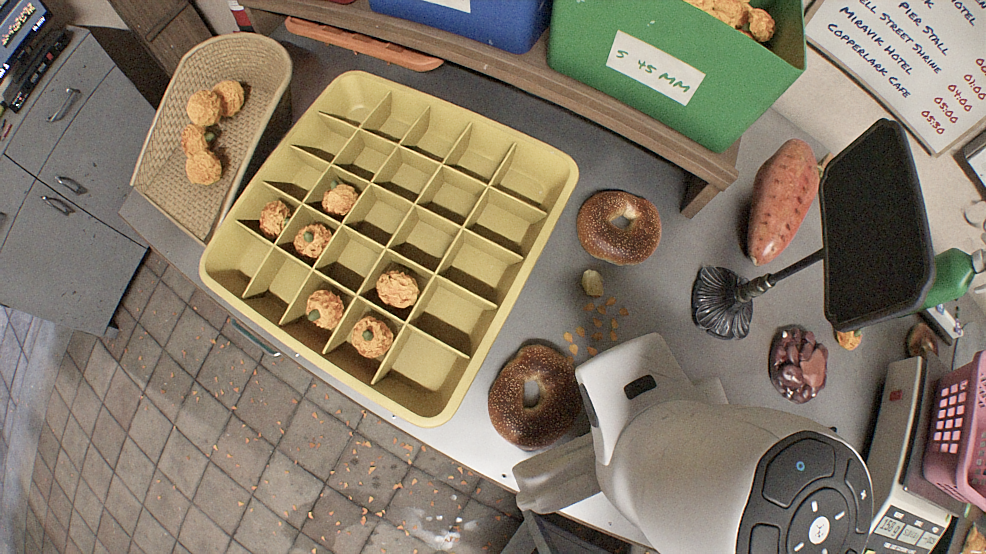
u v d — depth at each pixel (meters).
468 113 0.465
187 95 0.475
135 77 1.036
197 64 0.464
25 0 0.363
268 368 1.201
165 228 0.461
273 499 1.080
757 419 0.136
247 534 1.035
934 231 0.481
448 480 1.132
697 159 0.385
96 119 0.766
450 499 1.116
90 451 1.042
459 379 0.384
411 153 0.456
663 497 0.149
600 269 0.463
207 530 1.021
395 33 0.432
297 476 1.109
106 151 0.858
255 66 0.495
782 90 0.276
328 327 0.414
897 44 0.298
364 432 1.162
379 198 0.468
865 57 0.356
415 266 0.419
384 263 0.431
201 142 0.458
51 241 0.760
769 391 0.427
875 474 0.349
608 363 0.257
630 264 0.454
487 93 0.531
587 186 0.494
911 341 0.436
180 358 1.189
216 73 0.496
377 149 0.488
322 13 0.442
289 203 0.461
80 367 1.137
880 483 0.332
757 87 0.288
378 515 1.090
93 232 0.927
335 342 0.401
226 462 1.101
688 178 0.505
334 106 0.490
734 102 0.319
